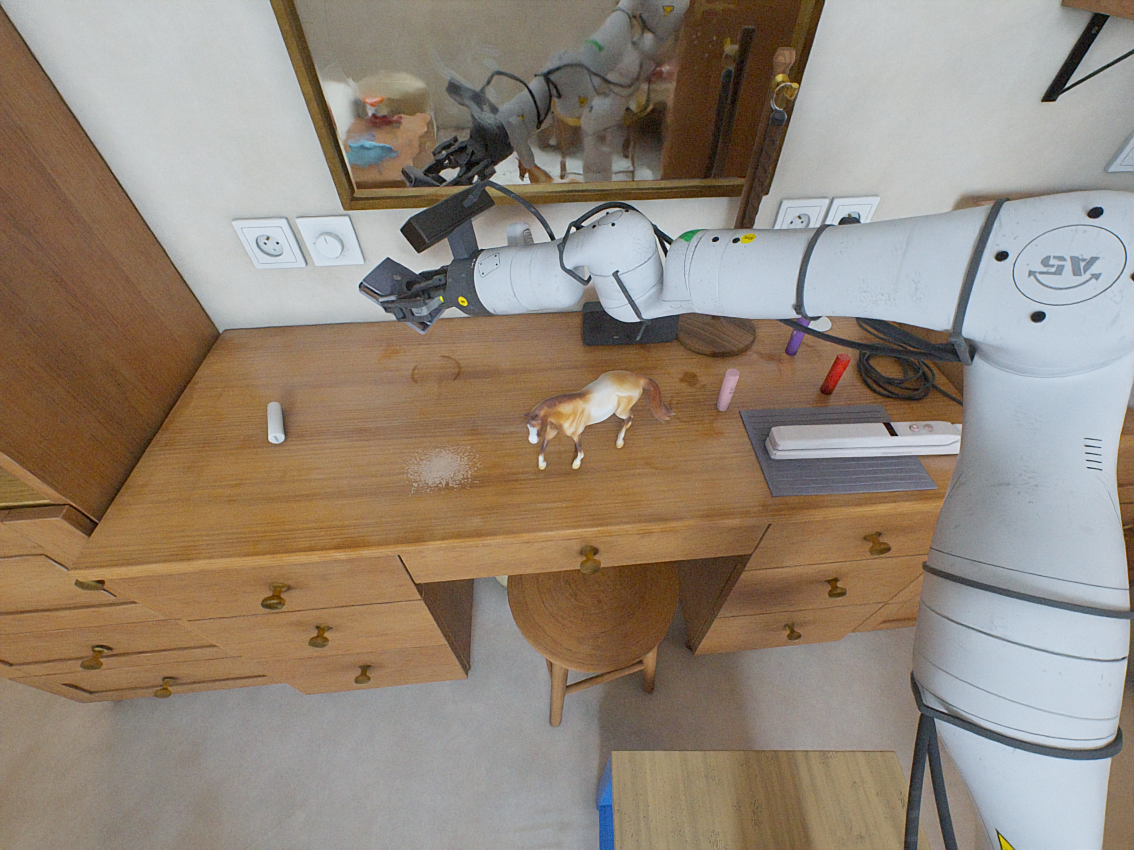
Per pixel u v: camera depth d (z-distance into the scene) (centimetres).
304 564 64.7
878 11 63.5
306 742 110.0
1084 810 24.9
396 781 105.3
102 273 65.9
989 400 31.7
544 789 104.5
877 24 64.5
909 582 91.2
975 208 27.3
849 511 64.3
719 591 92.0
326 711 114.2
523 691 117.3
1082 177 83.3
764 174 64.7
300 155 69.4
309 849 97.8
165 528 61.3
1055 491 27.7
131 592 72.8
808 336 88.4
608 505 63.9
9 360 53.6
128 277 70.1
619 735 111.3
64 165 61.5
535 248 50.5
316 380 79.8
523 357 84.0
